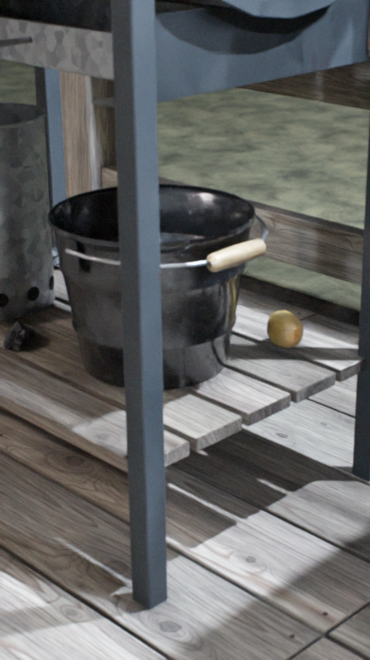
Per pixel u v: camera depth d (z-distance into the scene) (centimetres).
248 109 387.7
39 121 157.4
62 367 146.8
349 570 135.2
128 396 120.1
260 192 292.0
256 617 127.1
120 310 134.6
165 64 113.0
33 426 170.4
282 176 306.3
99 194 150.4
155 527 125.3
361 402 151.1
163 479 124.1
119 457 125.2
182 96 115.8
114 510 148.2
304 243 202.1
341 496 150.7
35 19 166.9
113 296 133.9
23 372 145.5
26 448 164.1
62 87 234.3
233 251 130.7
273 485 153.5
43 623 126.5
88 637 124.1
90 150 234.0
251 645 122.6
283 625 125.7
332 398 178.0
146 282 114.2
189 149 335.8
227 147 337.5
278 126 362.8
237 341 154.0
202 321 136.9
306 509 147.8
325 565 136.2
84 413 134.6
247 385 141.2
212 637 123.9
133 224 111.7
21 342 150.8
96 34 122.7
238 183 300.3
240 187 296.6
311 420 171.1
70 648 122.5
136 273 113.5
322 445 163.8
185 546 140.3
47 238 164.1
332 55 130.6
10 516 147.2
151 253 113.6
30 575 135.0
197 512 147.5
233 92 415.8
